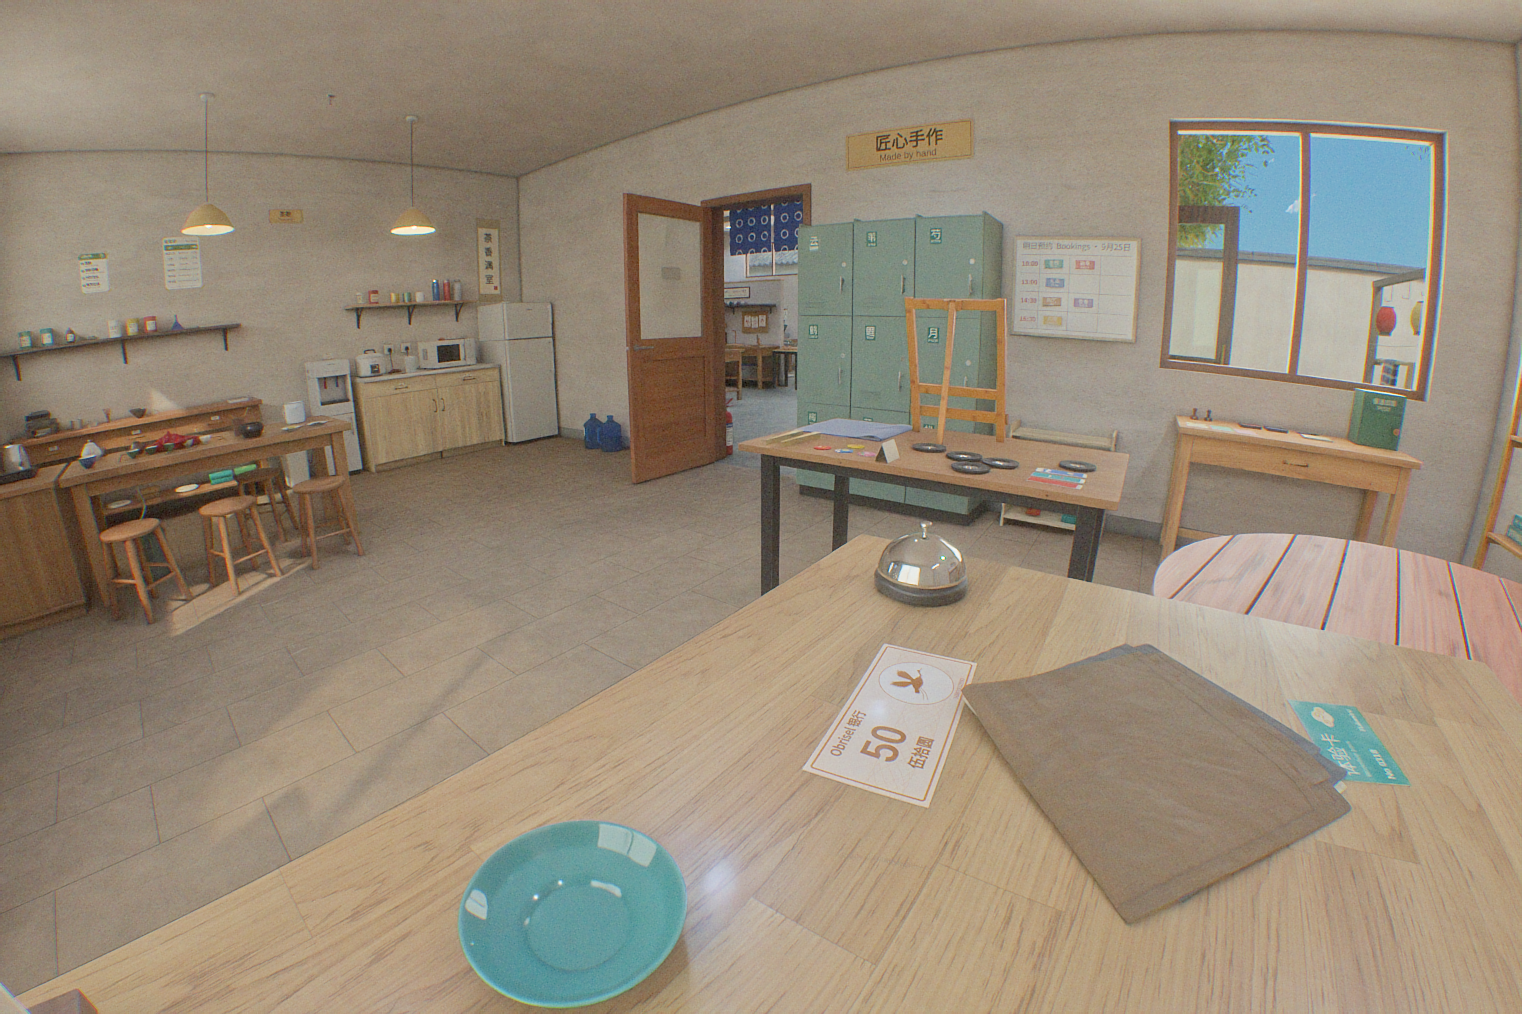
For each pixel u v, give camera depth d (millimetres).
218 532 3252
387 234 4910
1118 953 178
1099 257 2956
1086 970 174
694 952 196
